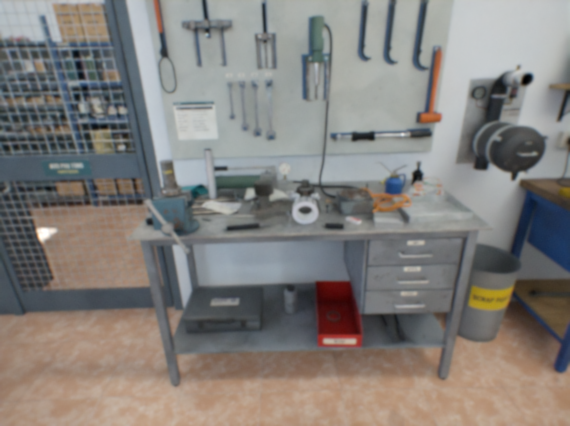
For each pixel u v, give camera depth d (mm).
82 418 1673
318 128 1864
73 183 4091
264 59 1728
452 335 1687
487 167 1813
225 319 1814
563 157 1963
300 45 1704
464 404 1680
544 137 1611
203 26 1625
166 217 1340
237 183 1861
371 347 1728
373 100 1809
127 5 1655
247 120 1845
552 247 1884
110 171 1981
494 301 1897
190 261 2130
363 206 1557
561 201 1721
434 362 1909
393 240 1482
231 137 1880
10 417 1695
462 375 1829
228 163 1961
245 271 2249
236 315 1814
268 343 1767
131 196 4102
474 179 2010
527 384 1774
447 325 1692
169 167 1325
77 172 1980
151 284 1557
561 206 1721
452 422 1600
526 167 1625
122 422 1646
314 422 1614
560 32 1714
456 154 1950
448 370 1778
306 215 1514
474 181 2015
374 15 1656
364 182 1970
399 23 1671
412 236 1474
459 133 1904
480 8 1669
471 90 1810
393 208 1551
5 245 2180
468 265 1529
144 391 1795
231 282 2282
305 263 2228
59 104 3743
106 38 3479
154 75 1775
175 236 1342
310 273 2259
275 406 1693
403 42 1703
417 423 1599
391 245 1491
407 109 1829
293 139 1887
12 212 2381
